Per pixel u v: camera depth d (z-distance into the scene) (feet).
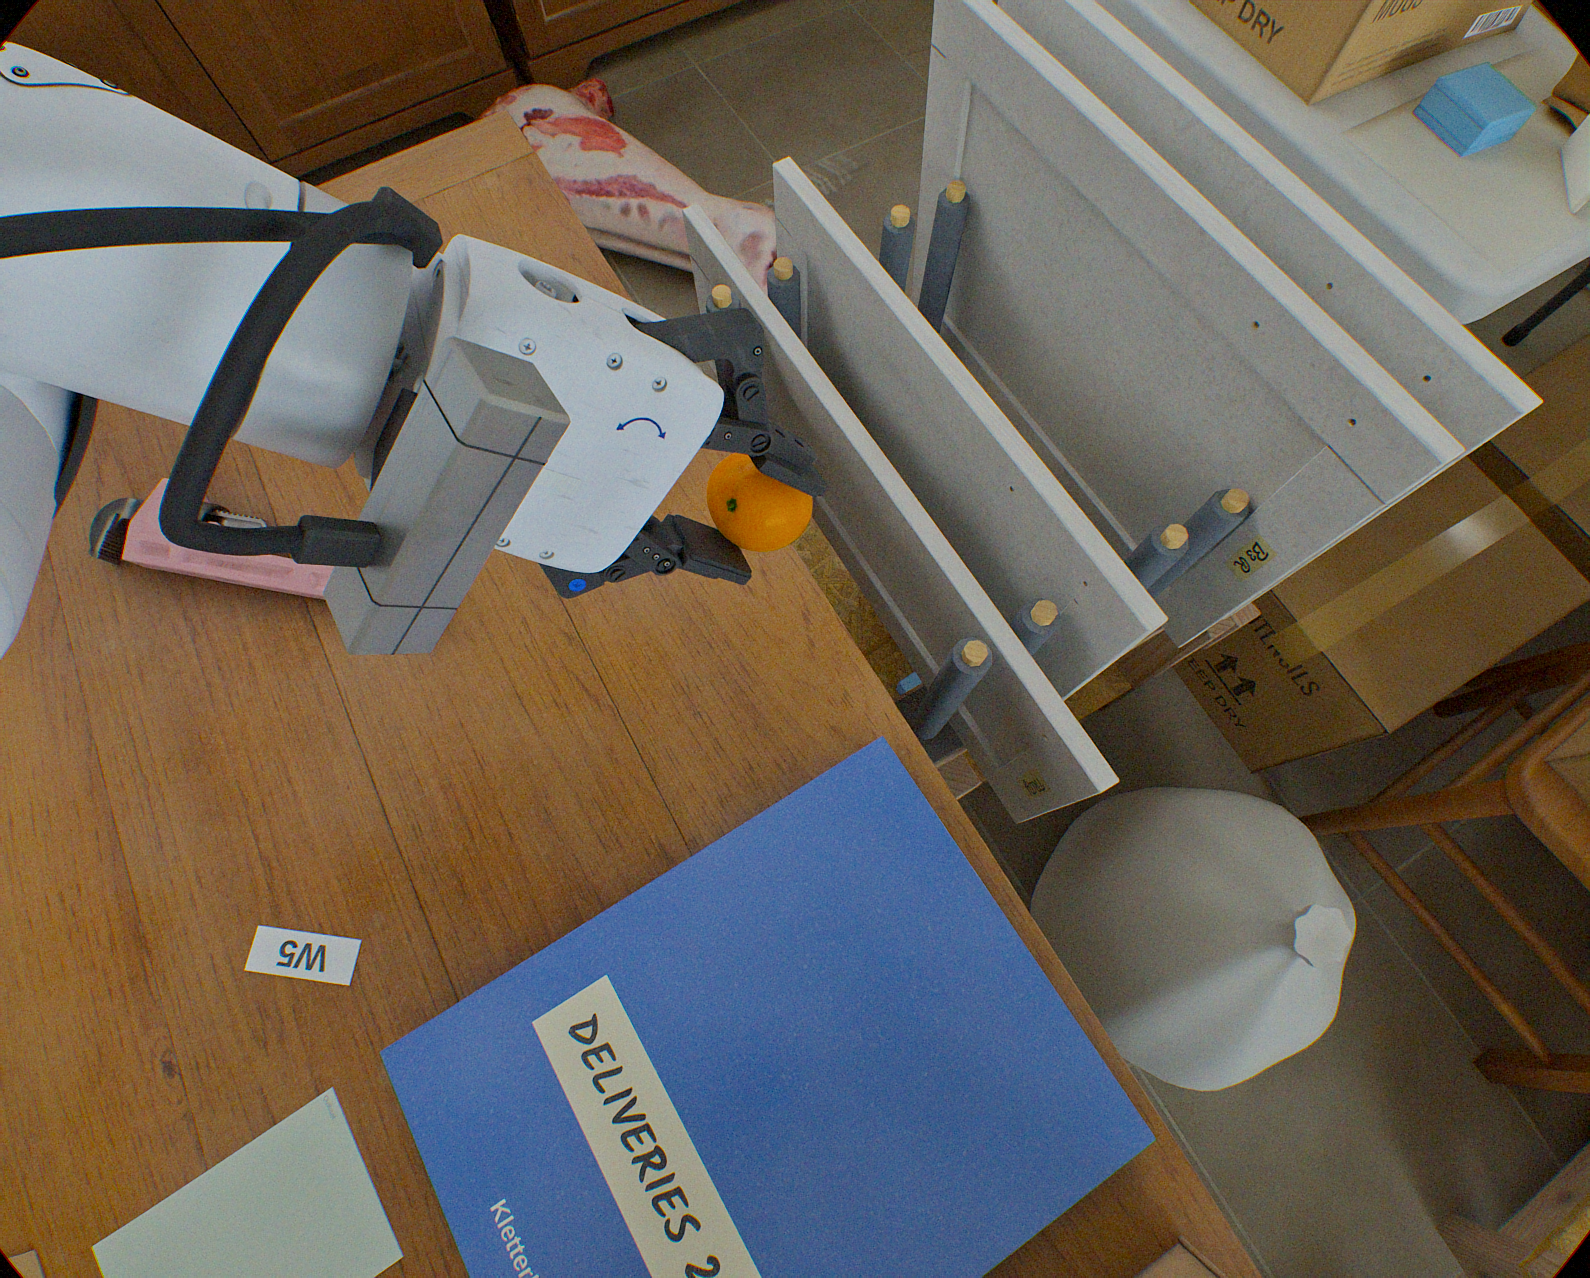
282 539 0.563
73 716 1.598
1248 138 1.768
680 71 5.918
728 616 1.645
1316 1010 2.525
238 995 1.405
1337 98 2.261
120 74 4.379
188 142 0.559
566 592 1.078
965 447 2.038
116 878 1.481
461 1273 1.251
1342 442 1.655
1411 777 3.366
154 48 4.363
